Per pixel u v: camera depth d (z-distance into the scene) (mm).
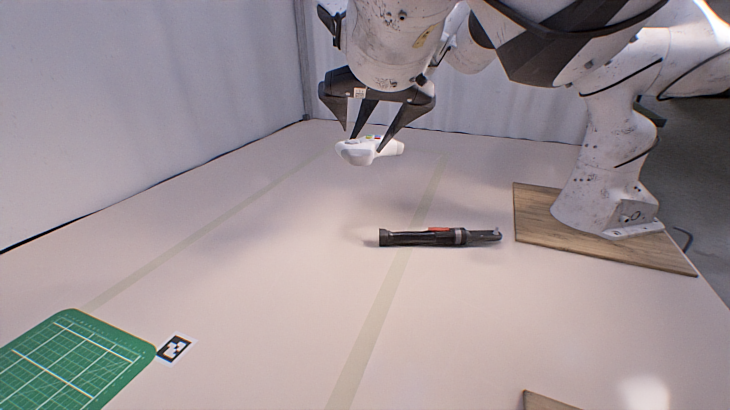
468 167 1009
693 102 5564
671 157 3180
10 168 624
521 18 199
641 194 635
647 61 515
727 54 479
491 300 511
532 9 197
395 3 201
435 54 556
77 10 674
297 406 368
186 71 943
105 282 553
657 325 467
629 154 585
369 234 679
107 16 728
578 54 198
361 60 276
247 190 871
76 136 704
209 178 943
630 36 197
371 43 250
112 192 796
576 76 220
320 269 580
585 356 423
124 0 750
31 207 666
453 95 1288
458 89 1277
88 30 698
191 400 375
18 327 469
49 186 685
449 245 643
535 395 369
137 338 447
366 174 964
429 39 250
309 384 391
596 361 416
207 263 597
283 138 1293
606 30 180
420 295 522
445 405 368
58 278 562
